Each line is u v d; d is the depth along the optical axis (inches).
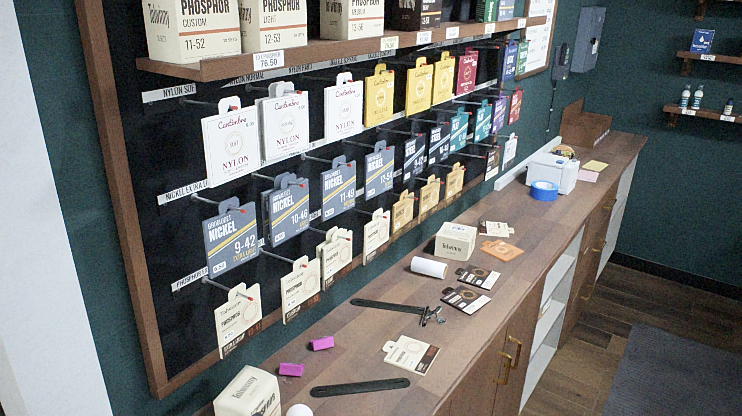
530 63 87.34
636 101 122.99
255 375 40.80
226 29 29.89
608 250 135.50
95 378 34.11
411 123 58.41
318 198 47.85
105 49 27.92
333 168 41.66
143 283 34.00
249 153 32.71
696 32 107.51
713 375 99.25
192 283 37.68
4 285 27.81
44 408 31.59
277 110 34.98
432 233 73.23
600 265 128.24
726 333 111.85
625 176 129.32
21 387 30.04
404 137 57.94
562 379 97.80
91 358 33.47
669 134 121.21
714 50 110.67
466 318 55.76
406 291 60.16
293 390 45.40
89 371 33.59
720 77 111.65
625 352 105.02
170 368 38.29
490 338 52.78
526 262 67.08
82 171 29.81
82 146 29.43
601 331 111.56
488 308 57.55
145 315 34.80
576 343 107.66
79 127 29.00
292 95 35.69
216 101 35.42
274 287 45.95
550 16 89.63
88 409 34.26
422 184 64.72
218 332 35.85
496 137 81.03
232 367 45.34
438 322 54.68
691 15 110.98
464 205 80.49
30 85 26.33
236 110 31.00
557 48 97.61
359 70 44.60
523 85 88.52
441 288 60.95
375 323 54.50
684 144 120.06
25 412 31.14
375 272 62.40
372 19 40.58
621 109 125.51
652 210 129.01
